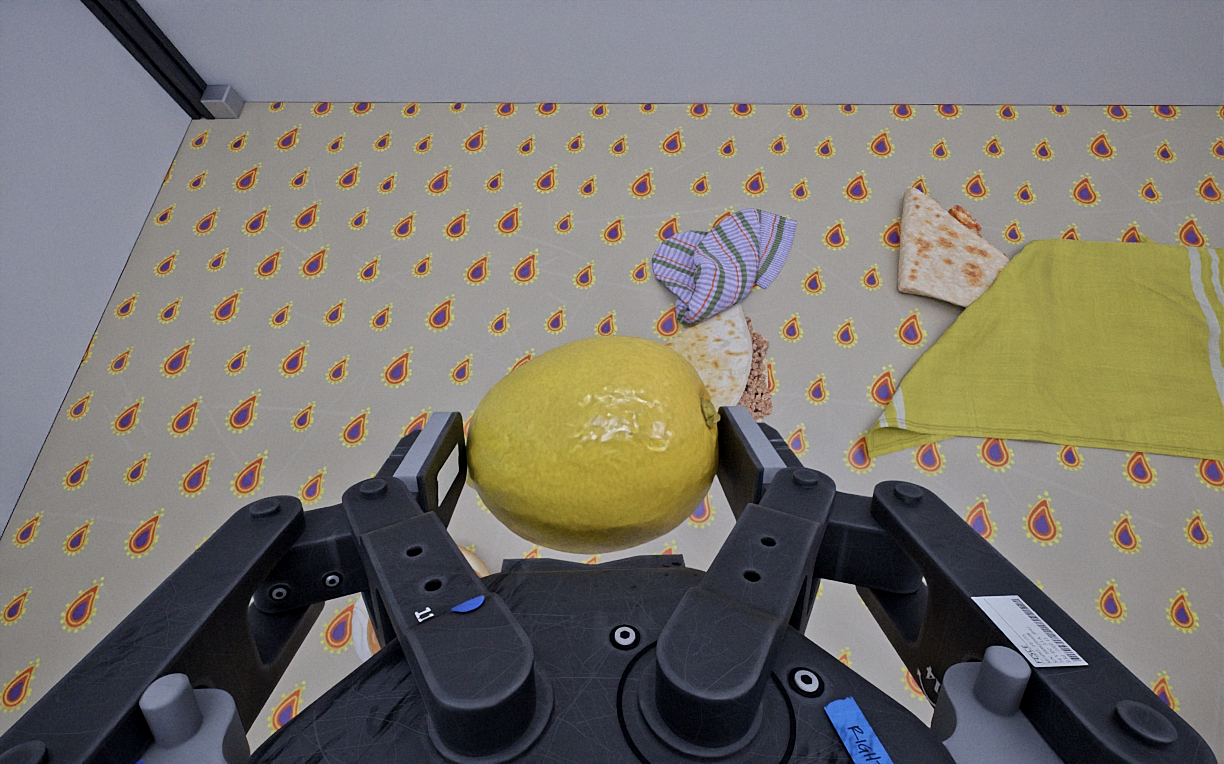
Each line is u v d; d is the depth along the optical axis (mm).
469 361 519
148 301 564
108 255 563
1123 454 455
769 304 524
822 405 484
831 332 510
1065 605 415
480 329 531
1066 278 511
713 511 455
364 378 518
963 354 482
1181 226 532
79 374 536
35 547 474
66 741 61
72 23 520
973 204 555
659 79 599
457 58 590
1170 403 466
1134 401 469
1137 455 454
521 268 555
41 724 63
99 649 73
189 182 621
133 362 537
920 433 469
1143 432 458
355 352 529
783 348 507
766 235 549
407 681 69
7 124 471
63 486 493
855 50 553
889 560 106
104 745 62
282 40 584
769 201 569
